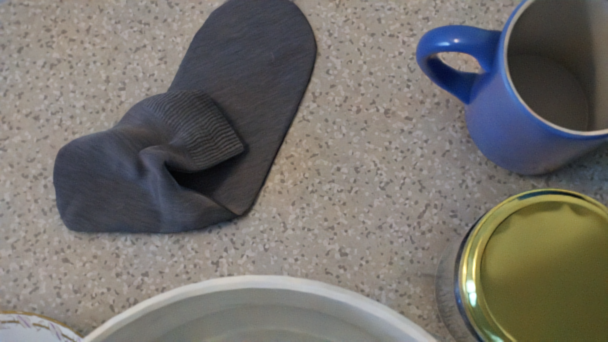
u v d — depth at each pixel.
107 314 0.452
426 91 0.479
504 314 0.363
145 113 0.457
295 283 0.200
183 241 0.461
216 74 0.478
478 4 0.491
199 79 0.477
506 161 0.451
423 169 0.470
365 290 0.456
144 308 0.199
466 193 0.468
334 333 0.252
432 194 0.467
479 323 0.366
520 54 0.475
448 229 0.463
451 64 0.483
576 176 0.470
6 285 0.455
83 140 0.453
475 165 0.471
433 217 0.465
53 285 0.455
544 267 0.368
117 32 0.485
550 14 0.421
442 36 0.401
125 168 0.452
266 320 0.253
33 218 0.462
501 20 0.489
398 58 0.483
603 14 0.408
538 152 0.413
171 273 0.457
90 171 0.457
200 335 0.252
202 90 0.476
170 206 0.446
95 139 0.450
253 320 0.253
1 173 0.467
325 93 0.479
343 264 0.459
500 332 0.361
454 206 0.466
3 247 0.459
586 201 0.374
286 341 0.279
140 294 0.455
